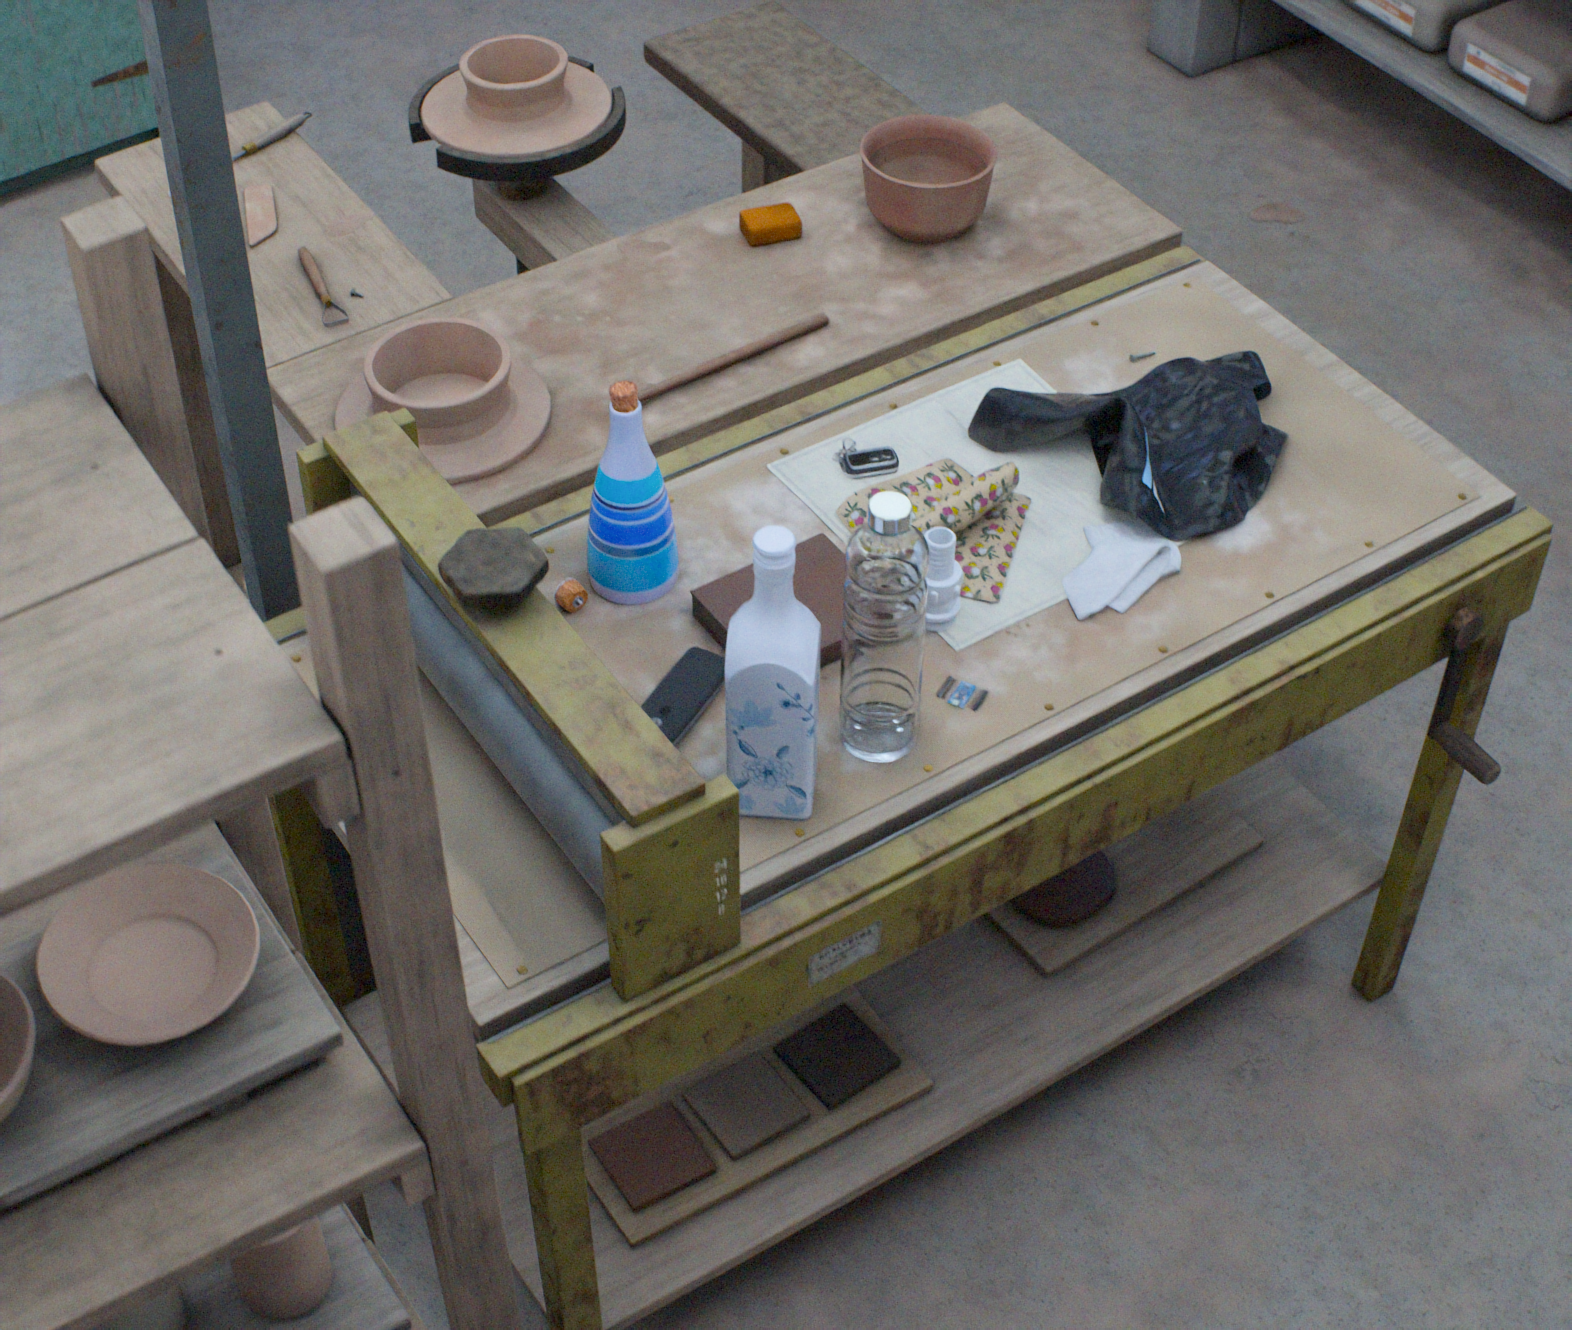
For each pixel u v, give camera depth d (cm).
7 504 138.6
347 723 124.8
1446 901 310.8
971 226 287.3
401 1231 272.9
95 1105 150.5
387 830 131.6
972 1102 261.2
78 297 143.8
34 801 121.3
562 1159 206.1
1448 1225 273.9
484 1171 159.4
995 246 284.1
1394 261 419.6
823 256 282.2
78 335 400.1
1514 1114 285.5
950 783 215.2
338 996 268.4
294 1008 156.7
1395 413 255.6
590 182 434.4
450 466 251.1
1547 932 306.8
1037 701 222.6
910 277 279.1
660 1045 201.8
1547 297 412.8
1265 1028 295.6
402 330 257.6
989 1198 277.3
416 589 216.9
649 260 281.3
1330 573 236.2
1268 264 417.8
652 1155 252.7
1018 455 248.8
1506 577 242.8
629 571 228.4
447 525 209.1
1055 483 245.5
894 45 472.8
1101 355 261.9
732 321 272.4
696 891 193.7
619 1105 204.0
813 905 206.0
